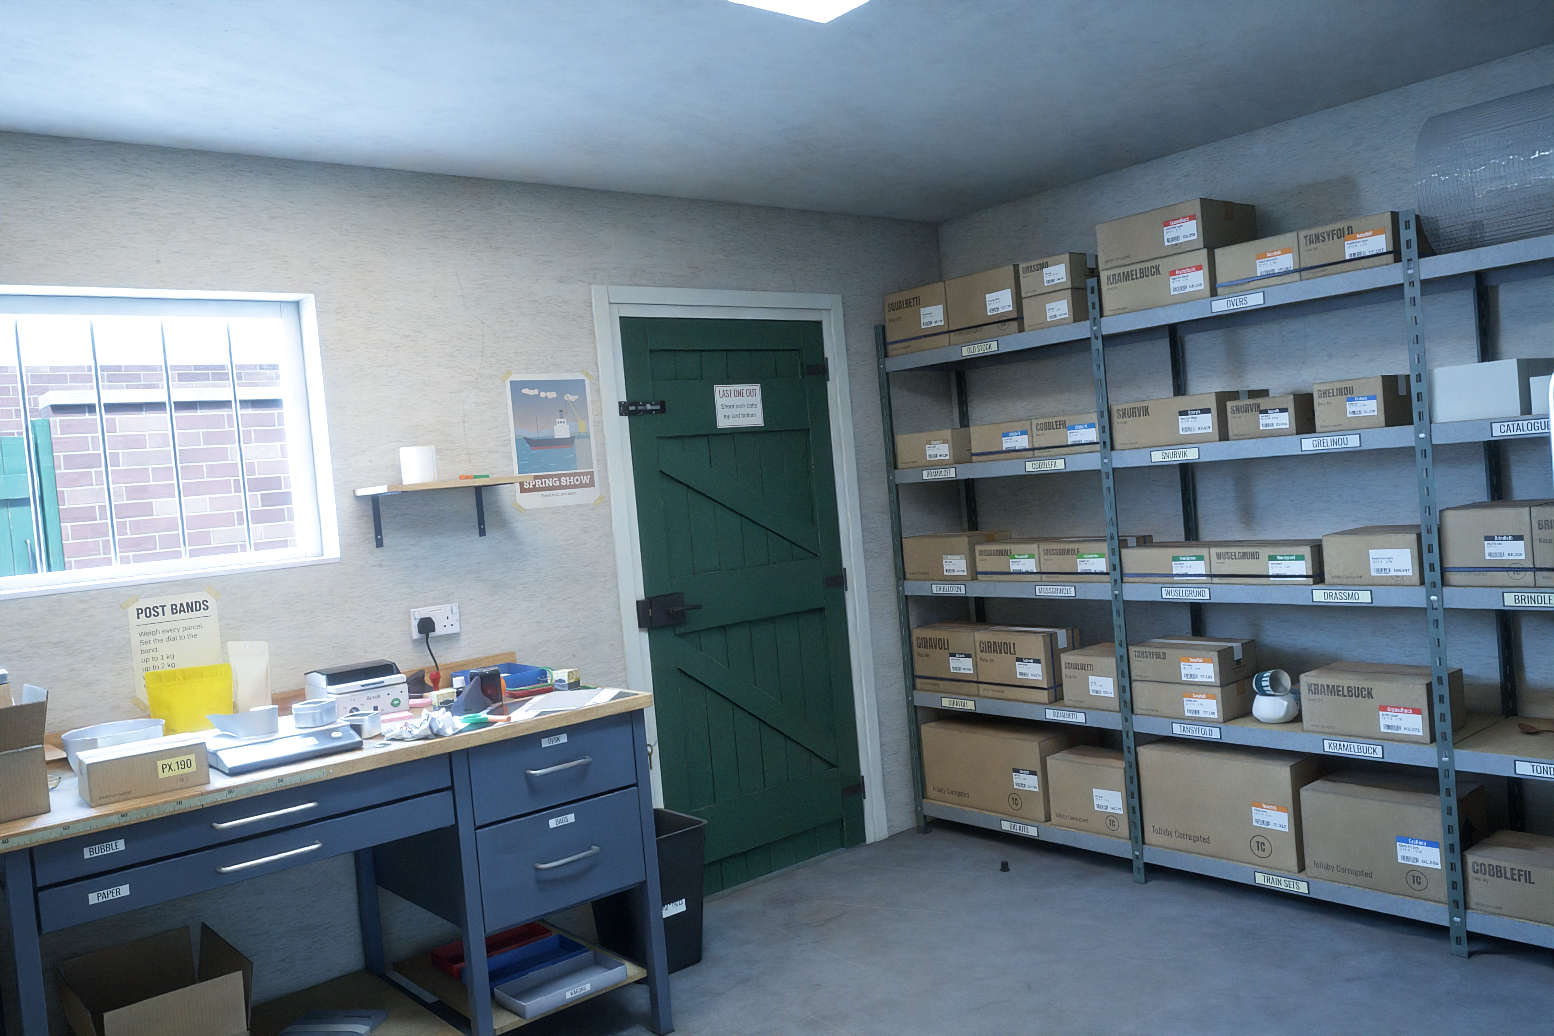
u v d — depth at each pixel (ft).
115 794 7.947
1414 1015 9.644
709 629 13.921
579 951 10.730
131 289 10.158
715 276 14.054
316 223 11.124
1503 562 10.146
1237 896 12.468
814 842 14.838
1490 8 9.778
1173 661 12.602
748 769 14.219
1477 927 10.500
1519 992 9.872
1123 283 12.670
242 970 8.777
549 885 9.794
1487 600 10.210
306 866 10.880
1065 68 10.352
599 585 12.923
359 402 11.326
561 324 12.731
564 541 12.670
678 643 13.562
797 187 13.779
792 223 14.840
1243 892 12.563
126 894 7.841
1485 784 11.819
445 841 9.838
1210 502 13.787
